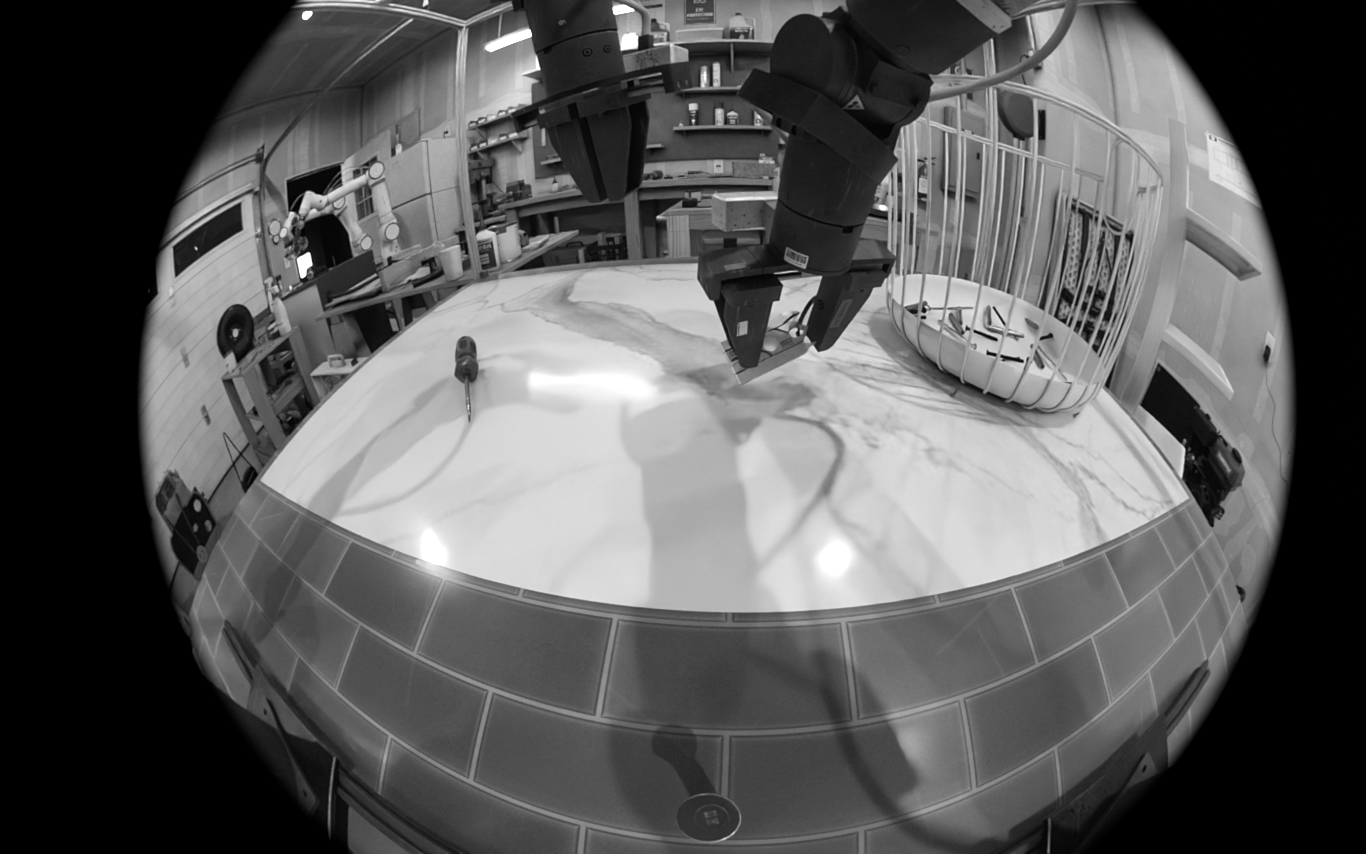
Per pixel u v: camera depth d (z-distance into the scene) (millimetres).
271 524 172
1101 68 540
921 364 415
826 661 162
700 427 324
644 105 200
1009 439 297
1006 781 73
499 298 652
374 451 285
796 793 103
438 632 157
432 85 1883
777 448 301
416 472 267
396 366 442
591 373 399
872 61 110
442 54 1691
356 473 256
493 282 765
